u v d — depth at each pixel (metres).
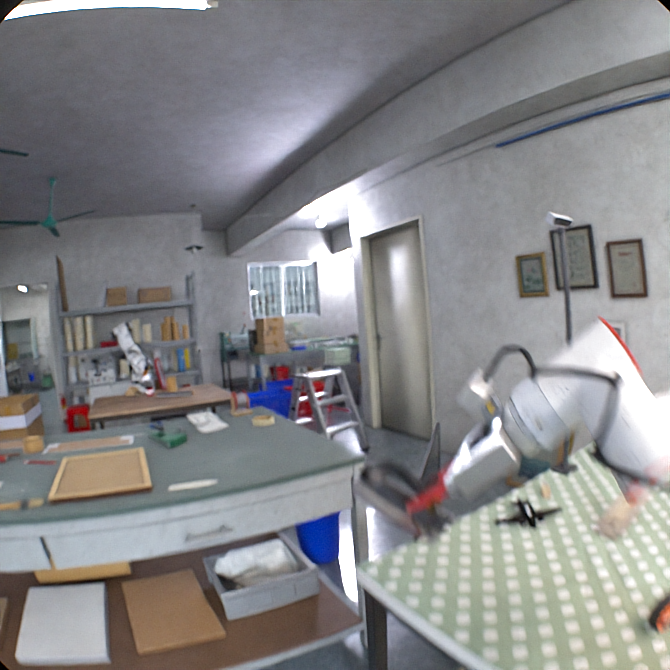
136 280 5.846
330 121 3.547
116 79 2.164
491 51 2.140
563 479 0.945
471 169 2.901
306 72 2.606
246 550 1.596
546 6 1.608
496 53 2.110
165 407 2.645
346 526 2.370
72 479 0.999
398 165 3.423
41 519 0.763
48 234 5.037
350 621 1.278
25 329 8.826
